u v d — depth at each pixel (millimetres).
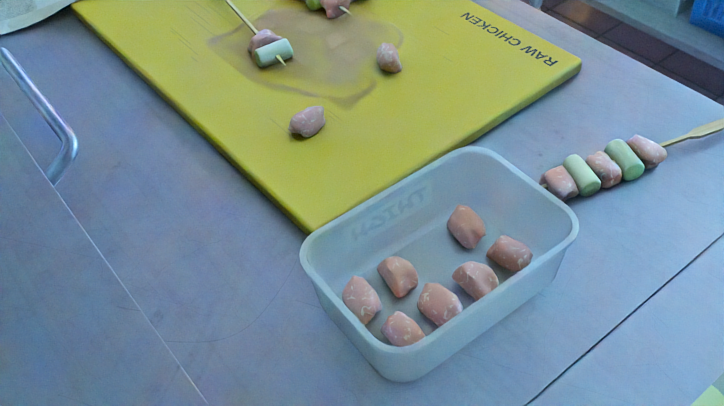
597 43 653
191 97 609
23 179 523
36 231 487
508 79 602
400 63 616
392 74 615
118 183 562
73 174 572
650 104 591
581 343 441
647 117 581
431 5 687
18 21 731
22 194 512
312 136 566
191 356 450
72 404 396
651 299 461
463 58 625
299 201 518
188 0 717
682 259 481
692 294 461
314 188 526
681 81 2002
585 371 428
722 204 512
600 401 414
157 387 400
